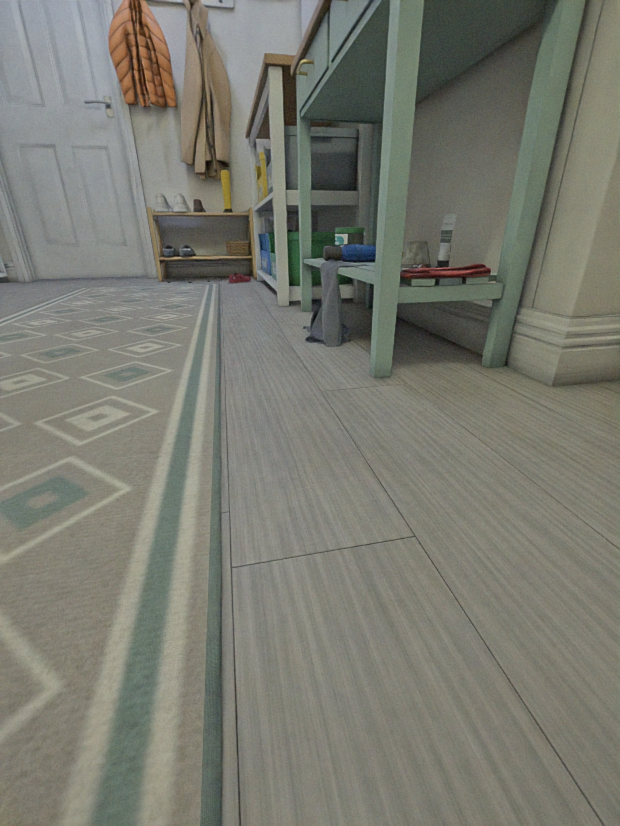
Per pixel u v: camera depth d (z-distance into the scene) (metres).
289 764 0.215
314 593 0.318
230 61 2.363
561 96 0.644
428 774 0.211
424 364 0.876
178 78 2.344
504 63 0.801
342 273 0.959
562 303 0.719
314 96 1.045
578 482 0.457
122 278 2.765
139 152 2.452
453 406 0.661
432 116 1.077
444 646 0.276
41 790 0.202
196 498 0.427
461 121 0.955
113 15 2.167
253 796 0.203
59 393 0.718
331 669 0.262
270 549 0.363
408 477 0.469
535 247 0.768
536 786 0.206
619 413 0.630
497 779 0.209
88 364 0.881
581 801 0.200
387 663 0.266
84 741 0.222
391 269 0.705
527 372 0.800
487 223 0.899
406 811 0.198
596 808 0.198
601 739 0.225
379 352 0.773
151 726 0.228
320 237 1.603
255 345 1.041
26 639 0.279
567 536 0.376
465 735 0.227
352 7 0.715
